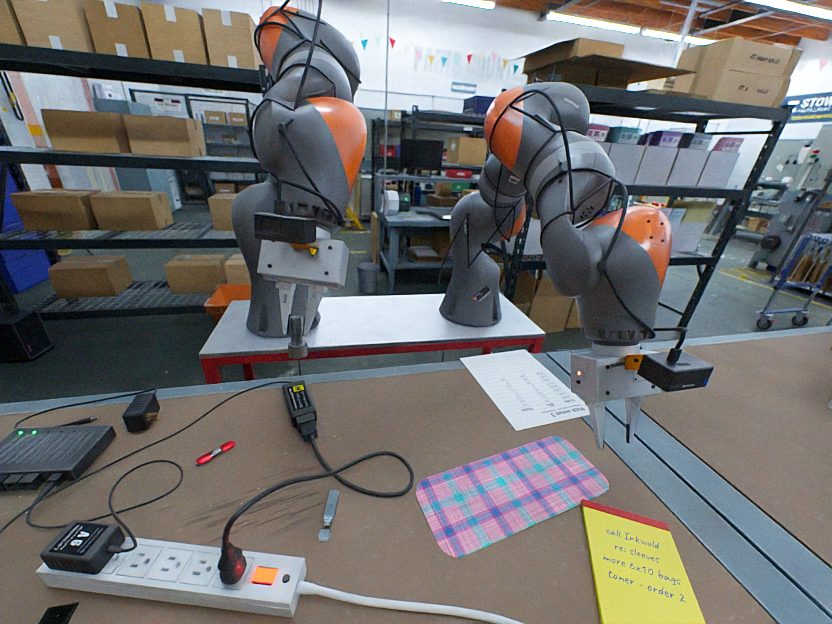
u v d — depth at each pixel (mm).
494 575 465
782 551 517
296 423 680
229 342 1016
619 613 427
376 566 467
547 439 692
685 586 459
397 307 1302
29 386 2024
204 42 2051
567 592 452
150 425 670
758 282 4676
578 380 529
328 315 1210
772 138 2429
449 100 8650
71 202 2393
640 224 467
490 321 1199
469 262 1133
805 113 9085
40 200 2342
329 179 492
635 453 675
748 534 538
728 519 560
